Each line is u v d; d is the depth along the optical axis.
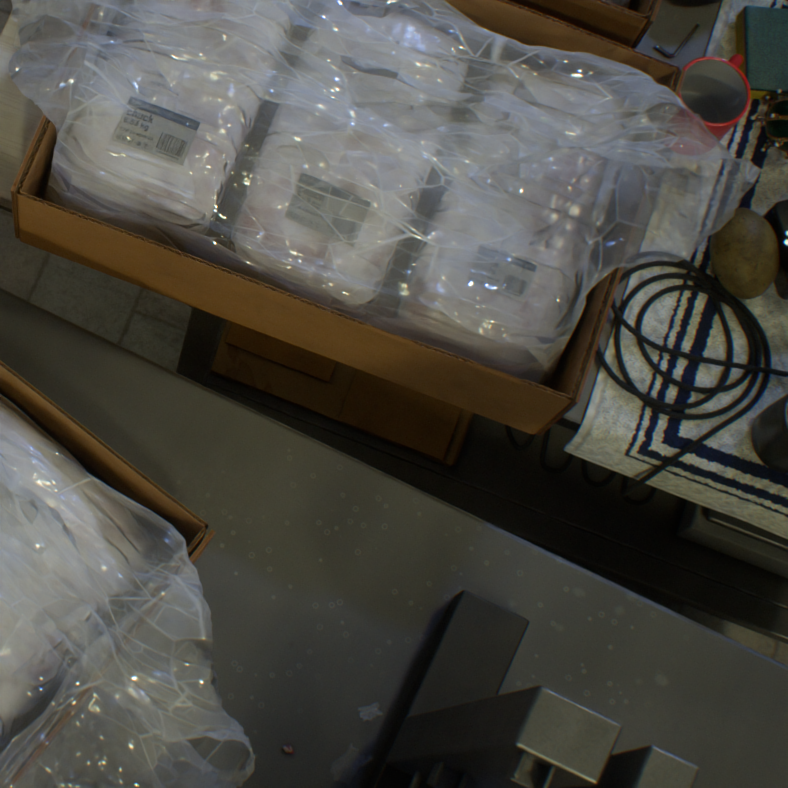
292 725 1.970
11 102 2.170
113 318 2.976
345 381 2.713
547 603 2.010
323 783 1.953
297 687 1.981
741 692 1.983
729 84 2.116
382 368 2.043
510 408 2.005
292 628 1.999
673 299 2.106
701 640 1.999
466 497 2.678
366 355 2.022
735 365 2.071
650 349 2.089
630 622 2.004
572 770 1.443
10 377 1.927
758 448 2.034
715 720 1.975
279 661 1.989
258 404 2.714
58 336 2.090
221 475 2.047
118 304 2.983
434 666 1.940
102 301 2.984
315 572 2.017
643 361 2.085
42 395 1.910
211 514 2.034
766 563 2.603
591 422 2.063
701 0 2.219
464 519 2.036
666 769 1.410
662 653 1.995
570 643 1.997
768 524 2.081
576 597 2.012
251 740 1.965
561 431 2.707
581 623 2.004
